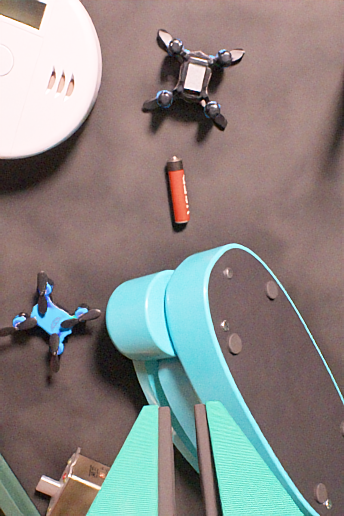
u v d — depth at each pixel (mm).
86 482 425
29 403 439
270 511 69
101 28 370
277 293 379
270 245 409
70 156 390
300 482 360
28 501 462
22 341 425
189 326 339
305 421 378
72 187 396
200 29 371
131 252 409
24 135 350
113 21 369
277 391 362
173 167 383
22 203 398
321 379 402
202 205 401
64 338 425
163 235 406
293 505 70
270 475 76
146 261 411
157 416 94
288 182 398
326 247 410
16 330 398
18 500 452
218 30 371
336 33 373
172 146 390
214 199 400
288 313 389
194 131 388
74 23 334
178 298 346
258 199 400
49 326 406
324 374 406
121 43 372
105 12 367
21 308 418
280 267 414
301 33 372
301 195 400
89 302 418
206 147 390
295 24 371
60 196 397
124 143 389
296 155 393
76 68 340
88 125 385
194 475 458
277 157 393
